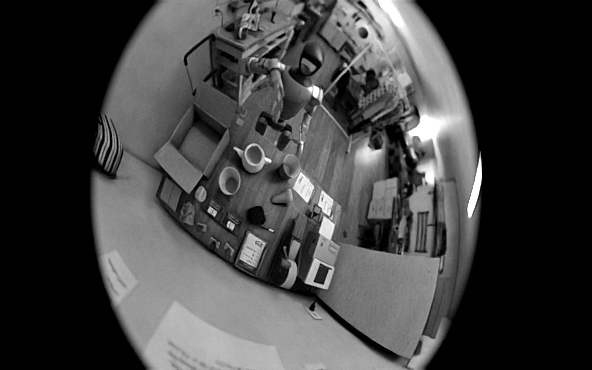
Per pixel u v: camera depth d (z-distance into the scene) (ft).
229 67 2.923
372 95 4.071
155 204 1.215
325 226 2.417
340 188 6.897
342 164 7.197
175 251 0.960
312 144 6.336
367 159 8.788
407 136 10.638
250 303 1.216
